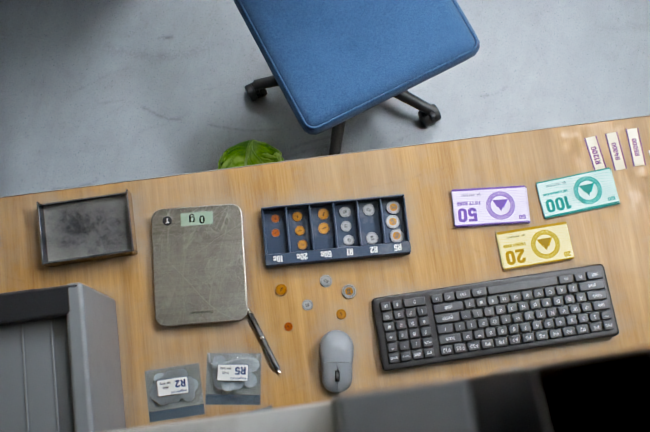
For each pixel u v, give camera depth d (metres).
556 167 1.676
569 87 2.493
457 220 1.644
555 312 1.596
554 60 2.509
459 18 2.042
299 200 1.658
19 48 2.501
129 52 2.502
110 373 1.492
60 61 2.494
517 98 2.484
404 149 1.681
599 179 1.666
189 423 0.791
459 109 2.476
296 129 2.459
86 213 1.645
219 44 2.510
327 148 2.449
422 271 1.632
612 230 1.652
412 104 2.392
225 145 2.448
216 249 1.619
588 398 0.646
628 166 1.678
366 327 1.610
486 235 1.647
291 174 1.668
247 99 2.476
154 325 1.607
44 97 2.472
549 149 1.684
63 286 1.380
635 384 0.545
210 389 1.584
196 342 1.601
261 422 0.792
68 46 2.504
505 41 2.520
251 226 1.647
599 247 1.645
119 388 1.544
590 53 2.515
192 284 1.605
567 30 2.529
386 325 1.589
